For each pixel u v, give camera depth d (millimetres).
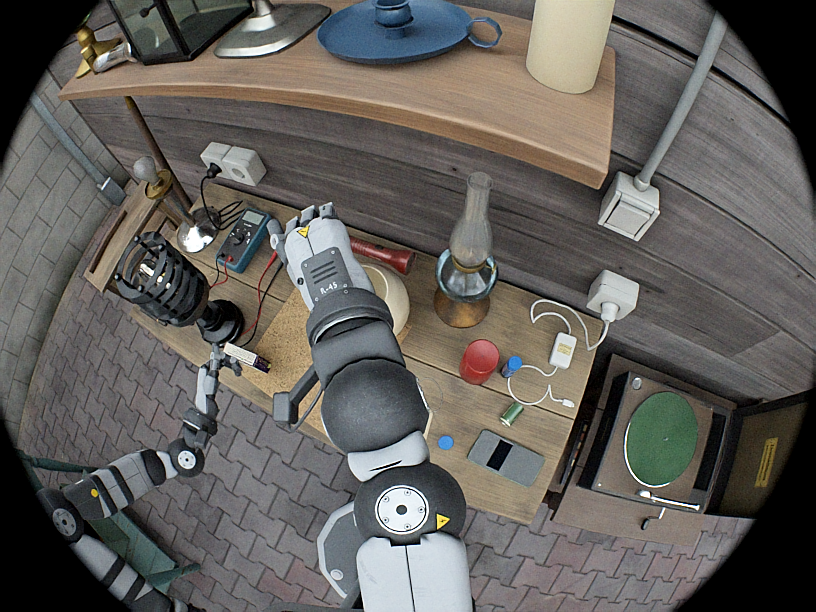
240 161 782
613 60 273
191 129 806
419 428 229
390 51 281
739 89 227
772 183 277
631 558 1172
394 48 283
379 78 267
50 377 1731
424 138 561
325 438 736
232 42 306
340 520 1189
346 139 640
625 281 625
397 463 204
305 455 1521
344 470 1488
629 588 1098
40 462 1016
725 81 230
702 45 212
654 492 661
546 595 1166
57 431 1574
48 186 1582
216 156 801
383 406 217
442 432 725
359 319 267
